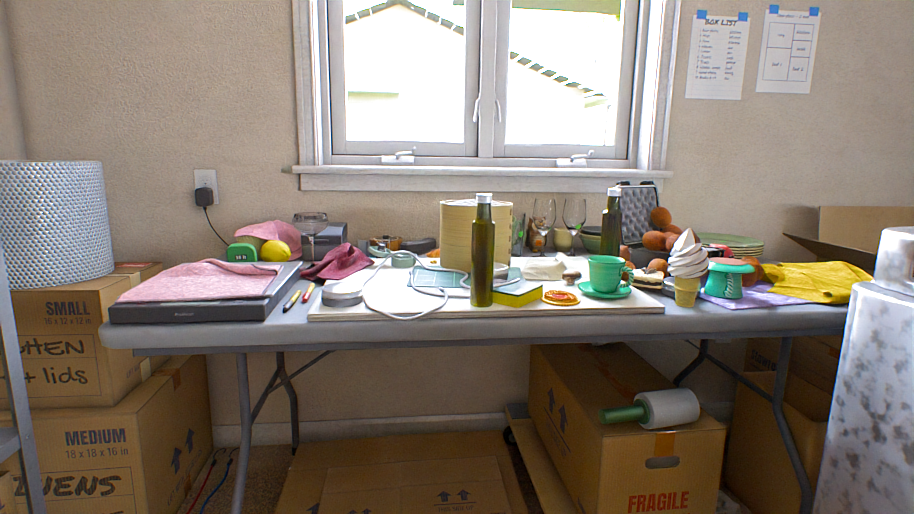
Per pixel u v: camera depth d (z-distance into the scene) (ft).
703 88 5.724
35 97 4.934
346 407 5.973
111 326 3.049
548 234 5.850
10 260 3.834
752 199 6.073
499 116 5.737
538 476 4.843
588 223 5.882
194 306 3.099
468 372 6.074
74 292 3.906
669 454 3.834
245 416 3.883
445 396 6.100
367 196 5.512
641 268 4.507
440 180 5.532
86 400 4.083
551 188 5.701
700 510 3.980
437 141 5.873
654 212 4.882
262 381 5.785
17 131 4.911
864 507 2.505
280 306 3.492
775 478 4.620
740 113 5.840
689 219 6.026
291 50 5.129
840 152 6.090
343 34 5.510
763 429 4.764
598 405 4.174
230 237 5.423
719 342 6.391
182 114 5.124
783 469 4.521
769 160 6.000
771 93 5.837
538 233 5.498
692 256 3.503
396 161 5.678
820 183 6.140
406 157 5.720
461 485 4.785
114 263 4.797
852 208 5.900
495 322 3.299
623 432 3.773
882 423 2.408
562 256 4.824
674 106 5.728
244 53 5.081
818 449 4.226
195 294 3.215
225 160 5.262
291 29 5.090
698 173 5.924
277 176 5.356
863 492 2.509
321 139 5.538
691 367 5.777
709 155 5.896
